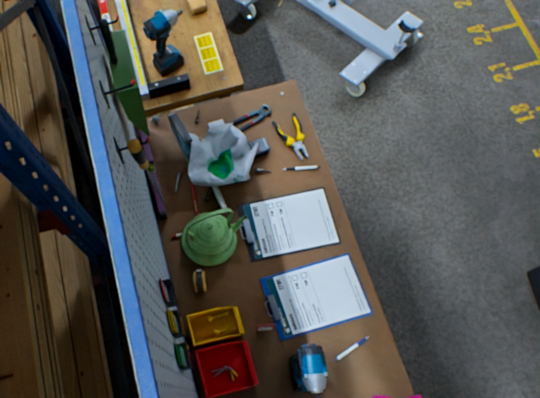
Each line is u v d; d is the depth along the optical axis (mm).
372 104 2744
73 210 1527
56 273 2106
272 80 2856
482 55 2770
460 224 2486
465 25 2841
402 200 2555
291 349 1500
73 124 2137
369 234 2516
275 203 1647
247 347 1484
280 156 1703
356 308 1514
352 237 1589
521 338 2292
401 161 2622
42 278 1444
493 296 2362
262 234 1618
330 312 1519
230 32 2990
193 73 1844
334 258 1570
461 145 2616
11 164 1209
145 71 1868
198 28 1906
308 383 1242
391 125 2693
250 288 1571
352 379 1456
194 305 1572
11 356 1222
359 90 2685
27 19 2555
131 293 768
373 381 1448
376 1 2954
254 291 1566
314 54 2882
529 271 2354
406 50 2829
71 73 2484
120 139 1176
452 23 2854
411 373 2292
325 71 2839
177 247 1638
